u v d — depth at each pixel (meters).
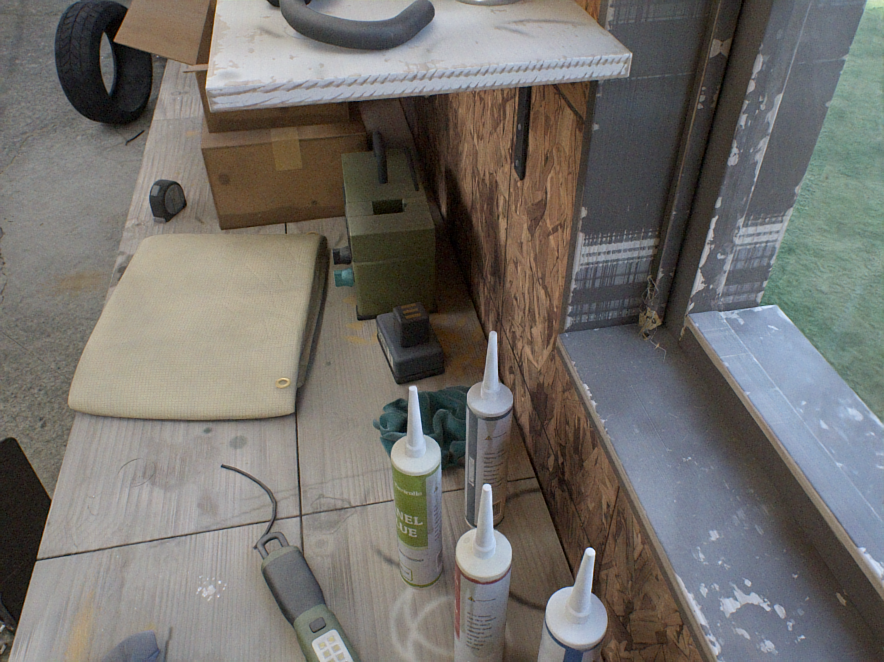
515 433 1.011
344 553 0.869
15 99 4.255
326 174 1.386
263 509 0.918
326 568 0.854
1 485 1.534
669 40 0.575
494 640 0.687
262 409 1.020
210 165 1.328
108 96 3.721
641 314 0.736
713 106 0.604
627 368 0.712
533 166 0.805
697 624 0.515
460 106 1.155
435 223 1.431
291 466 0.970
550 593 0.828
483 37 0.549
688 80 0.600
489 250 1.080
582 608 0.565
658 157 0.642
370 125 1.775
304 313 1.132
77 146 3.794
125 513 0.916
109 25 3.988
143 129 3.947
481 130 1.032
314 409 1.049
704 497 0.595
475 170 1.105
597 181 0.646
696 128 0.614
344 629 0.797
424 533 0.762
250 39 0.549
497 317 1.084
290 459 0.979
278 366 1.052
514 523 0.899
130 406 1.023
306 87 0.492
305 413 1.044
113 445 1.001
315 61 0.514
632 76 0.588
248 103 0.492
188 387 1.034
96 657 0.778
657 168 0.649
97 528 0.900
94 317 2.718
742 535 0.568
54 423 2.313
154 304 1.159
